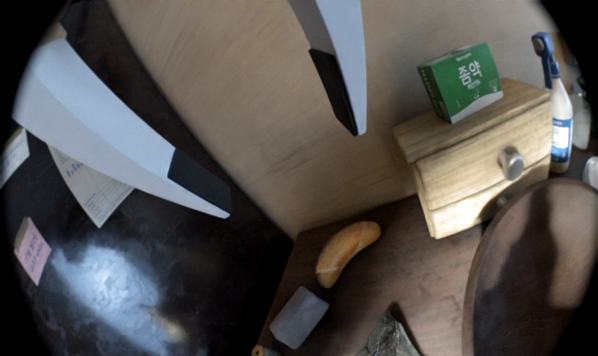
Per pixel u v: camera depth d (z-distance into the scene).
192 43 0.231
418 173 0.170
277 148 0.340
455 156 0.134
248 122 0.320
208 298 0.268
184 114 0.342
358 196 0.358
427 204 0.189
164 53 0.247
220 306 0.278
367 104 0.245
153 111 0.284
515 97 0.084
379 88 0.224
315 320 0.210
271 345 0.235
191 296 0.245
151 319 0.170
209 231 0.326
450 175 0.147
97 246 0.142
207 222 0.329
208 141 0.374
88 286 0.104
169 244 0.251
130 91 0.236
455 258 0.170
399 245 0.252
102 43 0.144
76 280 0.089
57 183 0.093
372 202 0.357
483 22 0.086
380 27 0.166
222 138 0.359
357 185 0.342
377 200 0.350
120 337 0.109
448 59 0.108
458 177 0.145
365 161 0.306
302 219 0.450
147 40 0.224
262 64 0.244
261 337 0.259
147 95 0.273
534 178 0.094
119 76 0.209
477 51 0.089
